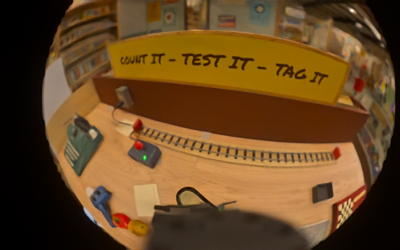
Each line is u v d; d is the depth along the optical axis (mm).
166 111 561
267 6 1998
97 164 321
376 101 566
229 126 531
